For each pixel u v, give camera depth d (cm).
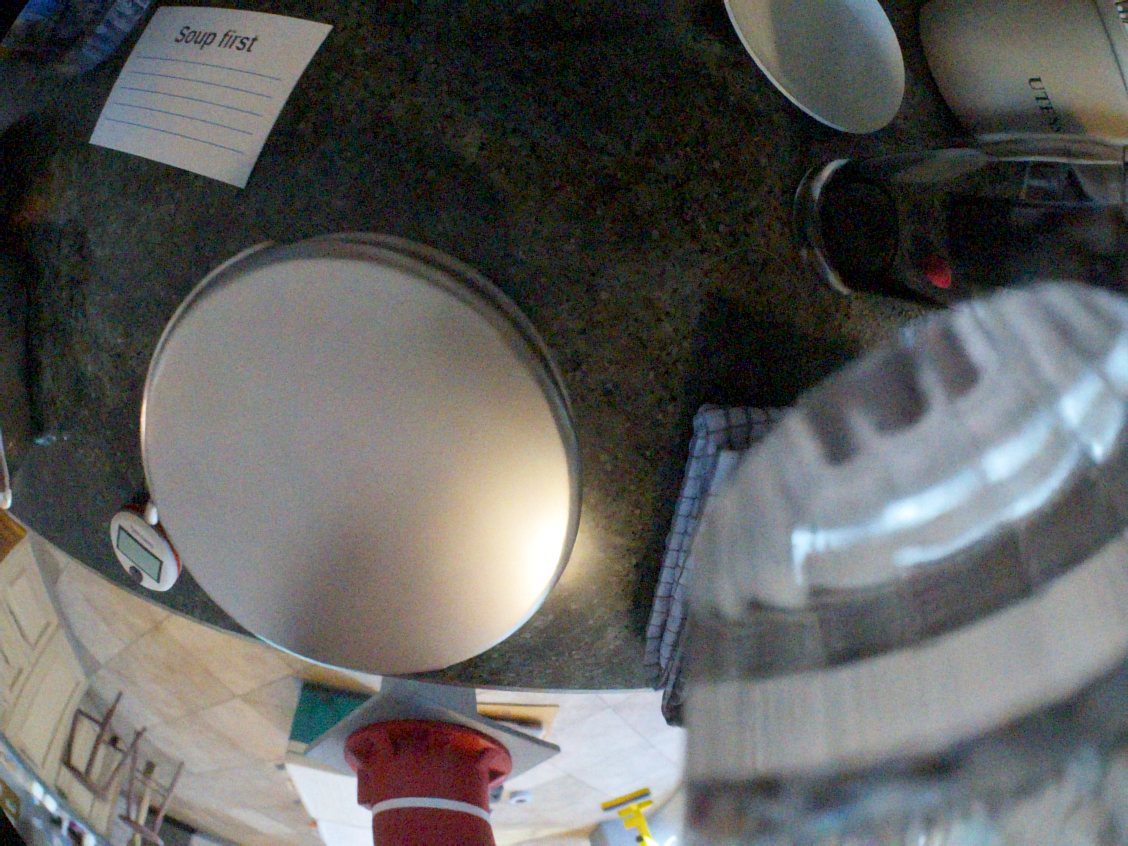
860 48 15.7
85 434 11.4
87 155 7.0
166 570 13.8
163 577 13.8
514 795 175.4
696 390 20.5
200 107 9.3
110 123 7.0
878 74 16.3
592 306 17.8
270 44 9.4
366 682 128.7
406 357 9.8
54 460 10.5
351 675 125.9
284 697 121.4
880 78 16.3
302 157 12.2
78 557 12.3
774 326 20.5
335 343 9.2
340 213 13.6
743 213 18.1
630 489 21.3
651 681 23.6
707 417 19.5
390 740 35.5
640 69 14.6
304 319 8.7
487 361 10.4
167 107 8.4
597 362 18.7
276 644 11.2
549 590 13.4
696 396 20.6
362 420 10.0
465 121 13.8
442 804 31.1
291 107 11.2
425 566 11.8
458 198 14.8
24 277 6.4
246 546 9.9
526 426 11.3
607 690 26.7
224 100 9.7
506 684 23.8
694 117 16.0
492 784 41.4
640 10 13.5
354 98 12.0
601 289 17.7
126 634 90.5
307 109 11.5
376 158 13.3
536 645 23.3
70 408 10.6
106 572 13.5
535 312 17.2
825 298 20.9
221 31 8.0
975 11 11.4
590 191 16.1
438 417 10.5
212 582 9.8
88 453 11.7
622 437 20.2
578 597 22.8
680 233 17.7
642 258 17.7
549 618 22.8
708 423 19.5
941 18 14.0
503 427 11.1
